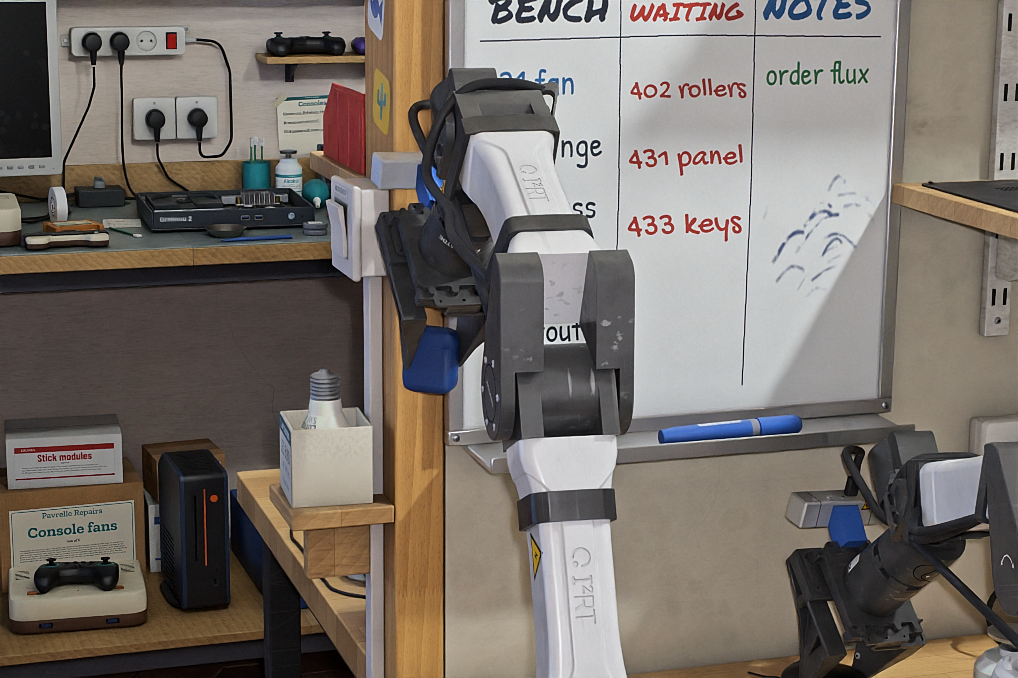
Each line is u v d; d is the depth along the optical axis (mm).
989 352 1953
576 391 1332
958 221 1759
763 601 1932
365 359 1816
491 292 1335
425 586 1821
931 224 1905
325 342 4351
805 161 1838
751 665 1920
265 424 4347
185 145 4174
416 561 1813
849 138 1847
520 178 1410
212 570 3863
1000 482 1438
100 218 3873
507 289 1310
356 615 2044
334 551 1831
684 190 1807
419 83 1725
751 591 1925
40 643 3716
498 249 1368
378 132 1775
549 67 1745
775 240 1845
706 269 1829
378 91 1764
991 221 1708
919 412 1942
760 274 1847
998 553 1445
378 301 1794
